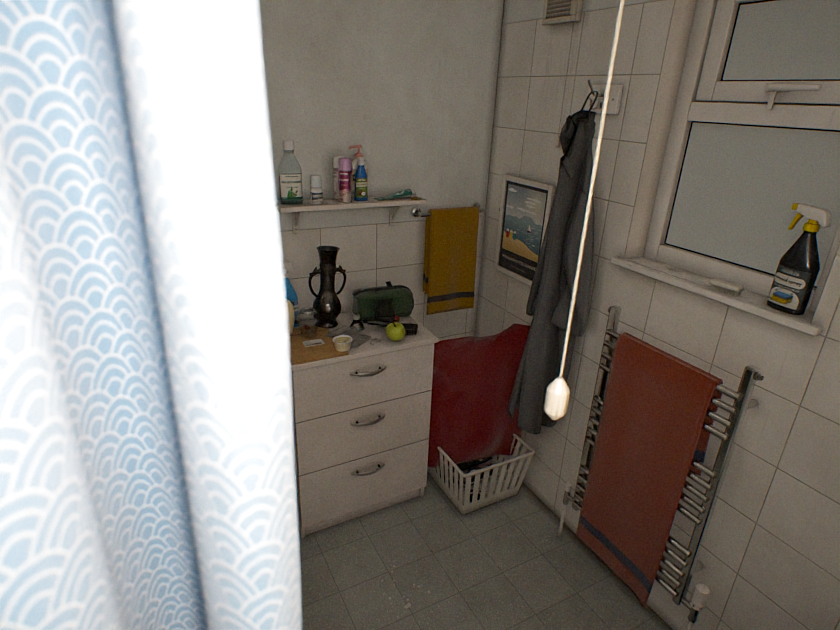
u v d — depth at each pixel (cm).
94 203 28.9
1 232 18.3
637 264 173.7
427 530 222.9
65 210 27.8
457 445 238.9
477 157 234.6
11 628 19.9
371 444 213.4
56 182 27.0
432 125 218.7
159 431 34.6
